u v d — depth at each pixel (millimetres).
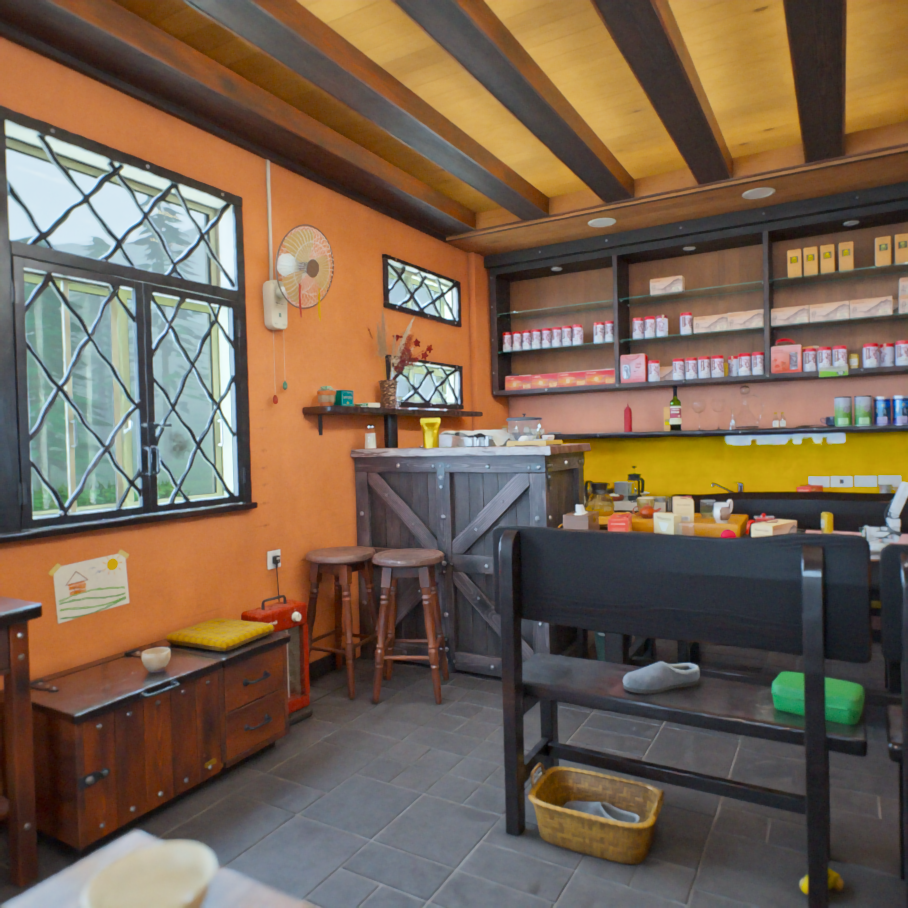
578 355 5090
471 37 2328
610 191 3850
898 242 3853
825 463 4306
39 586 2286
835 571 1659
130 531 2581
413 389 4299
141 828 2149
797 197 3956
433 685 3082
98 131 2491
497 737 2729
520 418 3526
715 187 3751
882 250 3893
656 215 4216
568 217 4196
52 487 2303
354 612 3753
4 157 2189
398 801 2268
